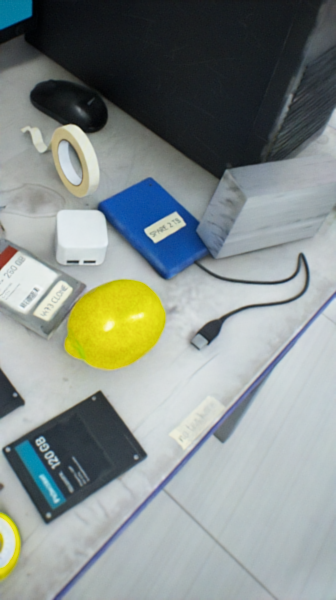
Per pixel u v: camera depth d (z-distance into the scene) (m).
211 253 0.710
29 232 0.722
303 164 0.705
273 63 0.669
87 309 0.592
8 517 0.530
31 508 0.537
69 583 0.504
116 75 0.839
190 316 0.677
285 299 0.706
